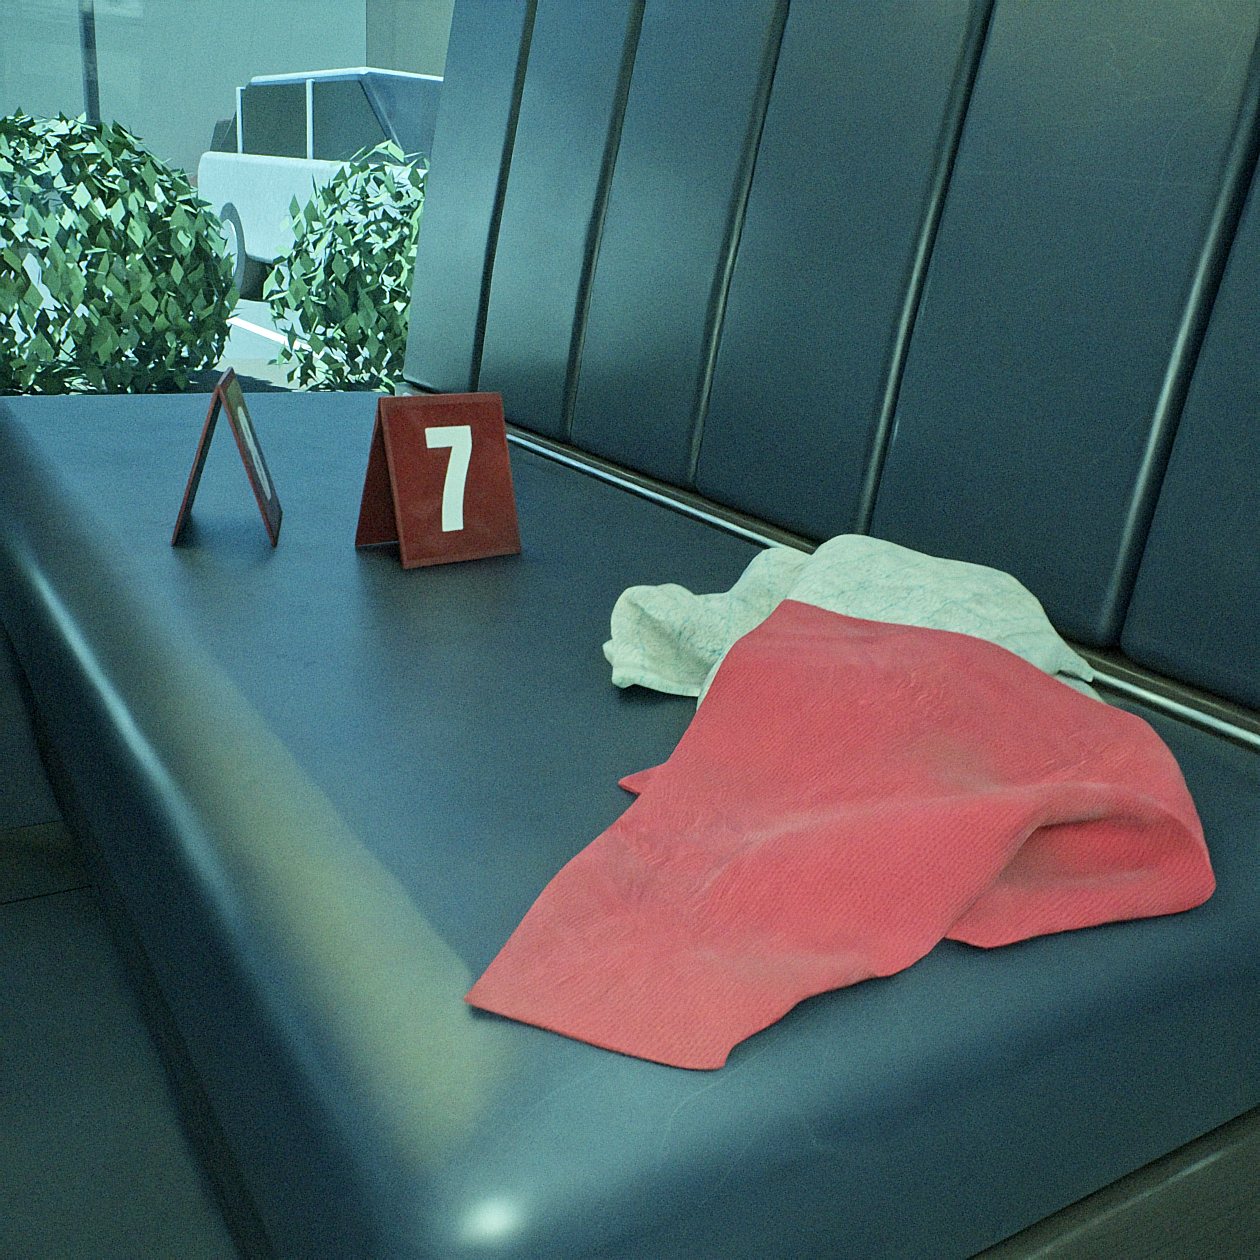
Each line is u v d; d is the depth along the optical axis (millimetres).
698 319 907
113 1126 913
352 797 431
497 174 1173
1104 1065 374
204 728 483
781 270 831
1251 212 565
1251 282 563
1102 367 626
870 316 761
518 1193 275
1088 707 491
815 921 362
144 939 481
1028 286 665
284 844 403
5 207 3580
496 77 1181
